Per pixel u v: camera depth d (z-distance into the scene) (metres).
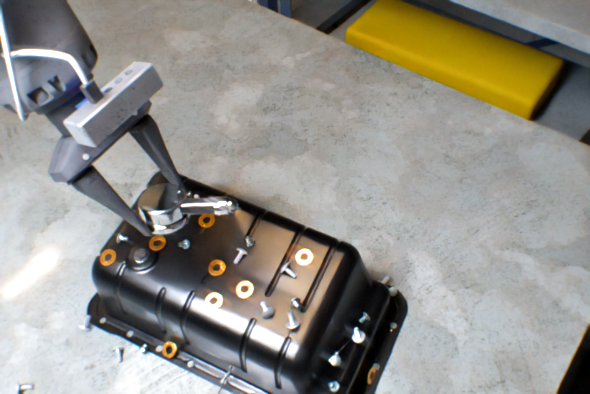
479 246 0.868
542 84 1.359
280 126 1.041
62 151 0.540
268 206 0.925
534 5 1.028
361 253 0.864
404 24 1.522
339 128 1.035
